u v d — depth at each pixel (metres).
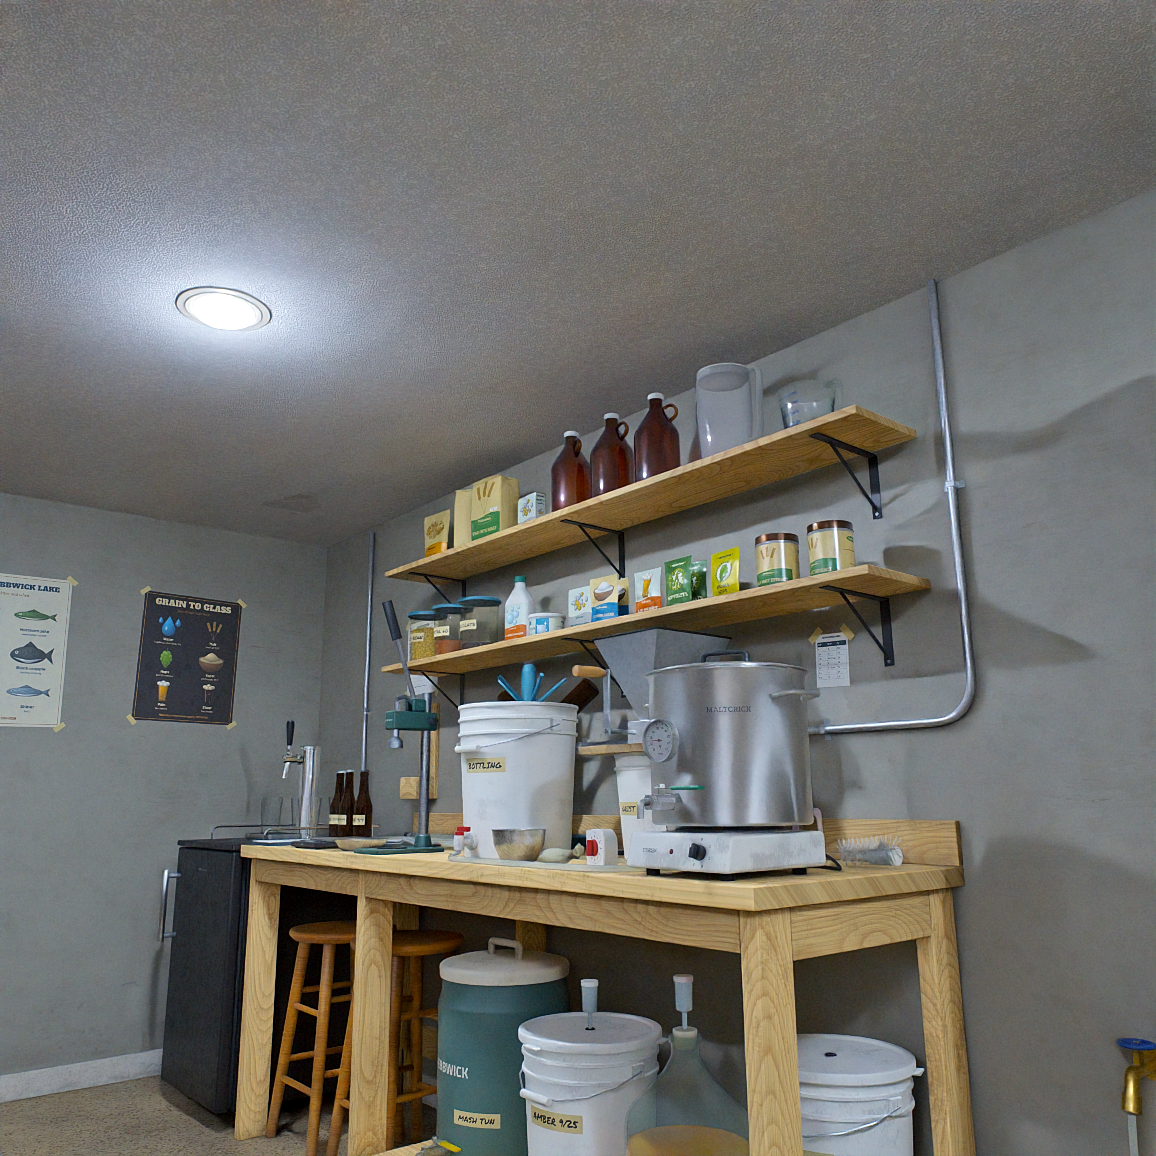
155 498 3.728
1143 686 1.753
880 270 2.144
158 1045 3.651
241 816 4.000
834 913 1.700
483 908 2.136
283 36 1.475
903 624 2.141
